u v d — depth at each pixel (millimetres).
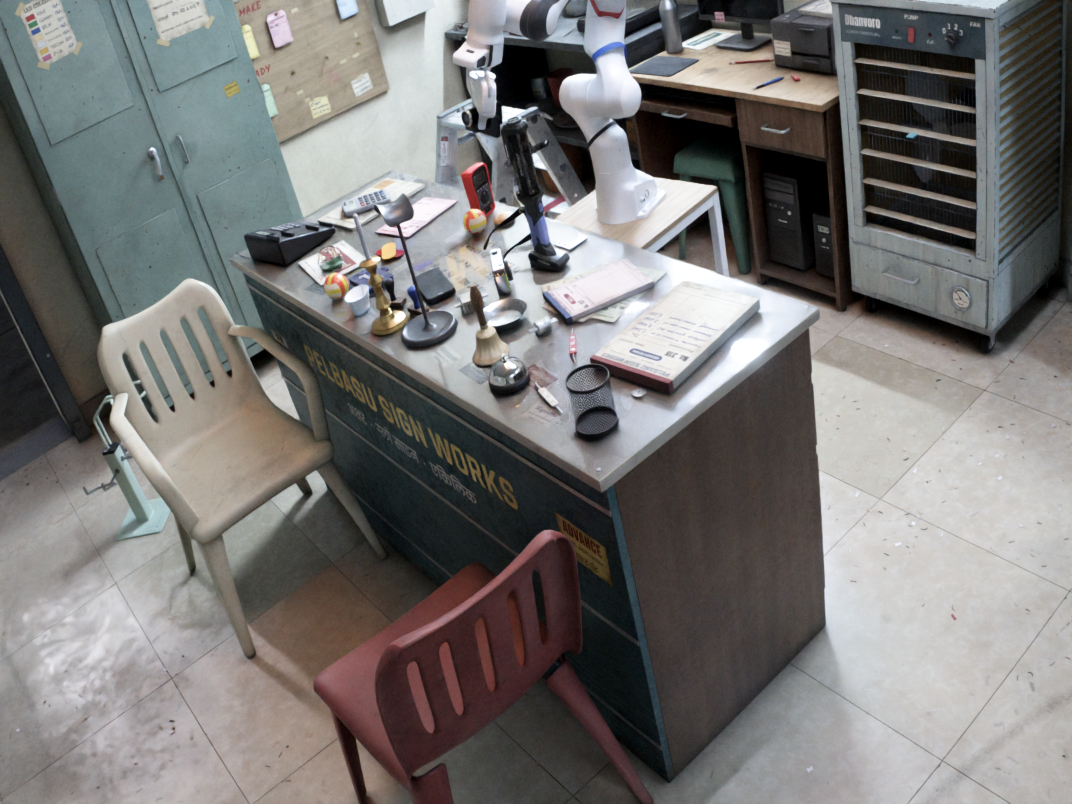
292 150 4419
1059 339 3104
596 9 2529
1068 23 2861
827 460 2910
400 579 2920
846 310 3530
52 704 2792
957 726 2091
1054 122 2944
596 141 2662
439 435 2240
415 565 2937
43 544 3498
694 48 3851
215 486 2733
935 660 2249
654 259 2271
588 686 2264
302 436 2827
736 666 2192
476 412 1953
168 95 3501
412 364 2137
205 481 2766
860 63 3038
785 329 1918
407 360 2156
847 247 3422
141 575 3214
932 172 3100
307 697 2616
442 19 4707
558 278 2301
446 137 3871
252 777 2428
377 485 2846
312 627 2835
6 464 4068
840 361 3290
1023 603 2310
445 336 2183
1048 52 2791
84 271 3625
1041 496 2576
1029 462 2692
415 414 2300
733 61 3624
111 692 2785
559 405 1885
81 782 2519
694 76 3574
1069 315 3195
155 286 3690
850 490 2784
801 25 3265
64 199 3365
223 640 2870
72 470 3887
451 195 2877
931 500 2672
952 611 2350
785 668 2344
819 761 2115
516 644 2012
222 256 3836
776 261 3736
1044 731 2018
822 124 3145
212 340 3915
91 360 4092
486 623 1650
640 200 2764
